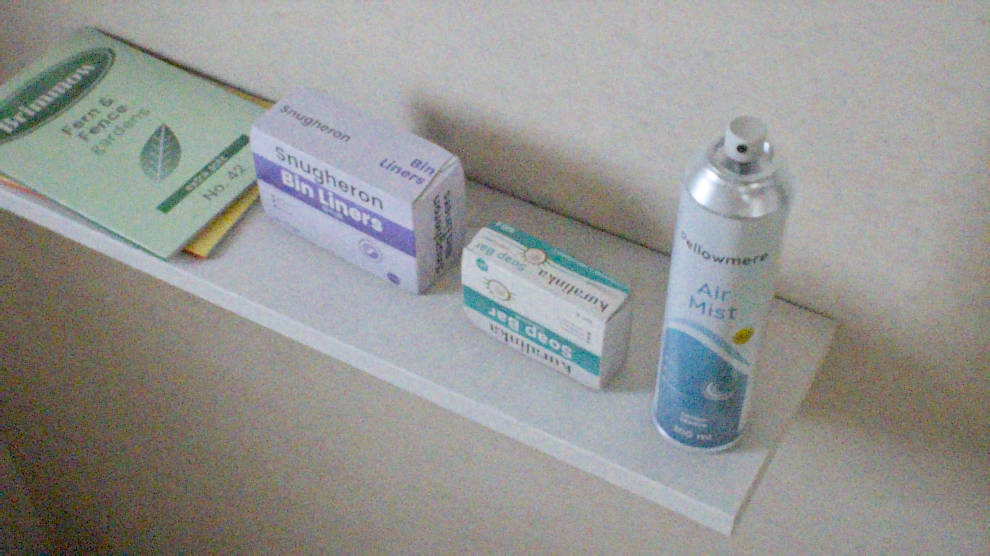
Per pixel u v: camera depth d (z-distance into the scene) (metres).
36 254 1.238
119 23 0.939
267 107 0.899
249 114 0.888
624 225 0.817
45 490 1.644
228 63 0.907
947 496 0.832
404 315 0.782
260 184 0.812
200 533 1.485
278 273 0.805
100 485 1.541
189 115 0.887
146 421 1.360
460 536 1.185
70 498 1.619
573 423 0.730
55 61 0.926
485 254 0.731
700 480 0.704
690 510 0.704
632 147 0.771
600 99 0.759
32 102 0.897
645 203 0.796
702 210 0.597
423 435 1.102
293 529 1.353
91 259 1.190
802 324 0.775
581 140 0.788
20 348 1.398
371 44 0.824
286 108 0.791
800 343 0.766
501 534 1.146
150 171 0.852
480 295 0.750
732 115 0.719
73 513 1.648
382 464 1.170
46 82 0.911
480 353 0.763
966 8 0.610
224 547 1.476
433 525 1.197
